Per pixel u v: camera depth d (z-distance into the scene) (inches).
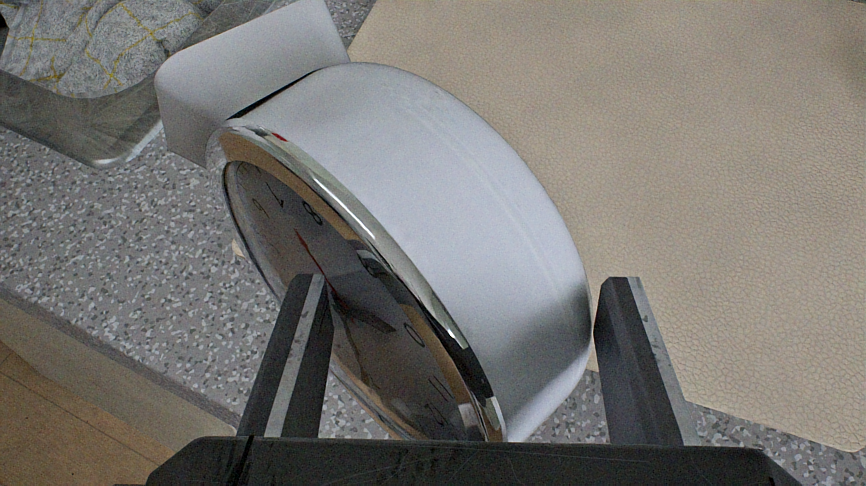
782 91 18.94
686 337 15.17
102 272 16.43
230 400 14.72
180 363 15.18
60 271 16.47
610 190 17.28
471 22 20.61
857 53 19.66
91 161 18.06
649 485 4.29
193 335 15.53
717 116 18.51
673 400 5.39
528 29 20.40
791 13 20.58
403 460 4.47
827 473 13.73
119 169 18.06
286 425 5.37
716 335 15.18
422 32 20.41
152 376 15.95
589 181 17.44
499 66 19.62
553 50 19.93
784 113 18.52
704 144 18.01
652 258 16.23
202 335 15.53
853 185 17.24
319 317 6.62
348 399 14.69
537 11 20.81
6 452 49.98
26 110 19.07
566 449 4.50
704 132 18.22
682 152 17.88
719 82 19.16
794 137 18.08
